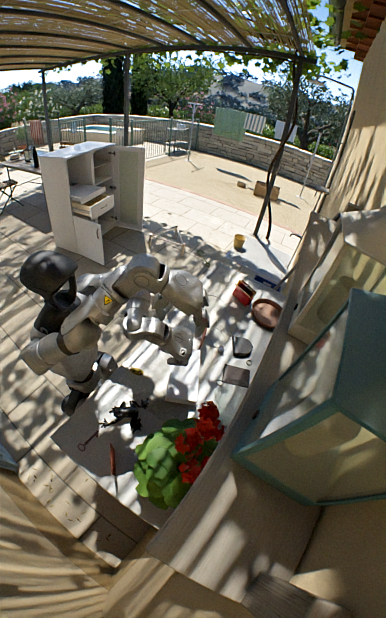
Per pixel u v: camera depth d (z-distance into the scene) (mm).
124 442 630
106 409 702
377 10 465
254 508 190
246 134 6214
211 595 192
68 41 2077
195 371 766
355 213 273
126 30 1797
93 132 7119
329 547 123
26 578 349
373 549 80
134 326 553
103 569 702
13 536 516
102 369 991
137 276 411
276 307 1032
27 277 486
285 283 2507
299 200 4700
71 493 1084
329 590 80
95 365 914
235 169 5972
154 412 701
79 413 685
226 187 4696
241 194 4467
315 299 304
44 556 527
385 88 511
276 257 2867
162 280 416
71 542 796
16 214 3483
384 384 87
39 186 4412
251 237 3184
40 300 2170
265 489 205
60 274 486
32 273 479
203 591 214
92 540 894
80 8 1166
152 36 2091
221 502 199
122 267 444
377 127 598
